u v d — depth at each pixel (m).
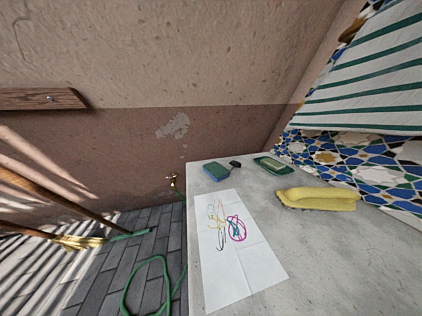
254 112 0.382
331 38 0.248
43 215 0.593
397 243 0.153
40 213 0.570
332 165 0.259
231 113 0.364
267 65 0.277
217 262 0.139
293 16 0.220
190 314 0.105
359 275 0.125
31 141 0.289
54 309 0.428
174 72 0.245
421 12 0.107
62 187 0.454
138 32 0.191
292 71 0.303
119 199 0.650
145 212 0.819
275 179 0.292
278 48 0.255
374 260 0.137
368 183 0.209
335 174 0.257
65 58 0.195
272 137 0.494
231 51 0.240
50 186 0.434
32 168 0.352
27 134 0.274
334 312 0.104
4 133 0.261
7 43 0.170
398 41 0.122
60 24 0.168
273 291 0.116
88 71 0.214
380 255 0.141
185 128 0.368
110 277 0.506
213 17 0.197
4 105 0.212
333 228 0.173
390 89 0.128
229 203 0.223
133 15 0.177
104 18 0.173
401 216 0.181
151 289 0.470
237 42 0.231
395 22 0.119
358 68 0.152
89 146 0.338
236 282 0.123
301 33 0.243
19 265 0.554
